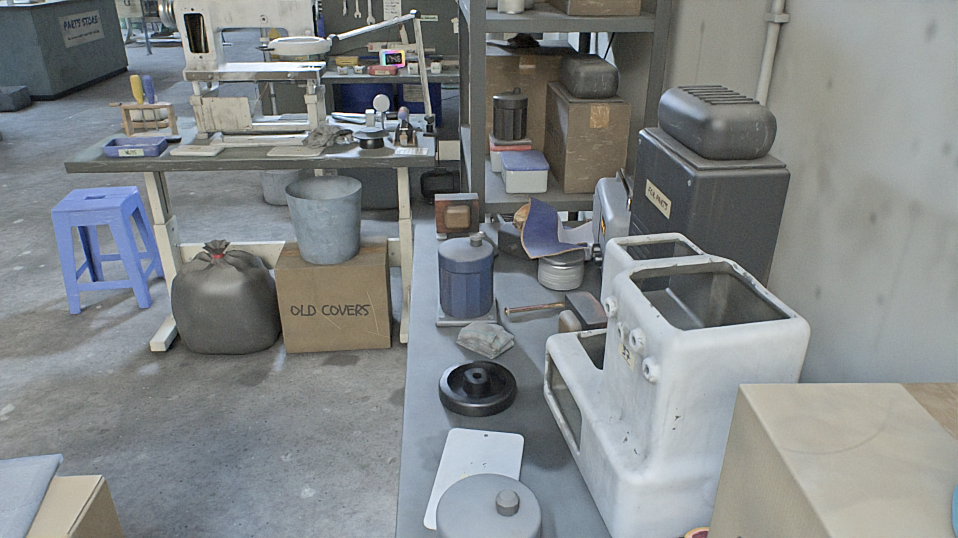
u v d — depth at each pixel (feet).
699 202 2.998
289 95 15.379
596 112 5.427
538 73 6.448
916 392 1.656
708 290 2.629
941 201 2.413
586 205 5.582
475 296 3.792
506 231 4.698
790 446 1.478
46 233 11.764
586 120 5.450
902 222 2.620
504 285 4.308
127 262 9.066
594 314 3.394
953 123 2.347
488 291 3.840
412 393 3.265
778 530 1.472
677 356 2.082
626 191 4.129
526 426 3.042
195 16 7.694
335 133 7.448
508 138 6.195
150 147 7.106
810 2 3.220
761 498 1.558
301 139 7.618
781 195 3.025
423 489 2.688
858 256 2.903
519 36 6.783
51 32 21.734
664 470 2.271
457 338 3.724
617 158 5.616
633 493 2.300
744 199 3.014
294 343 8.256
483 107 5.154
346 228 7.789
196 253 8.791
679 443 2.243
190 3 7.329
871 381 2.837
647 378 2.178
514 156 5.879
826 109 3.112
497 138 6.251
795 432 1.521
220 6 7.401
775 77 3.573
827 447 1.475
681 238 2.791
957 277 2.348
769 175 2.977
